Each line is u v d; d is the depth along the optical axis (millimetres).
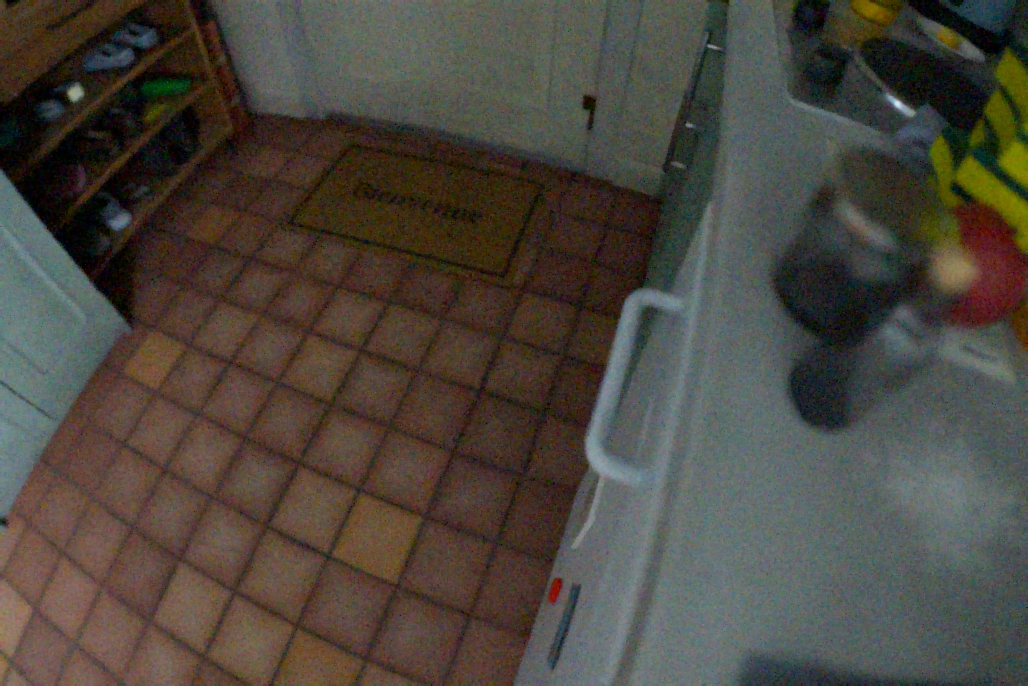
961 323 224
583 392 1220
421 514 1047
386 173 1624
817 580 174
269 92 1763
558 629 431
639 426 405
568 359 1269
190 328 1279
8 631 783
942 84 405
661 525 208
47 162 1190
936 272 139
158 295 1338
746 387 223
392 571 977
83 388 1157
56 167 1190
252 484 1058
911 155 335
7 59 758
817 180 310
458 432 1154
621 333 362
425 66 1497
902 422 213
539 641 626
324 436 1133
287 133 1764
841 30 468
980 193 226
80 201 1107
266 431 1131
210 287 1358
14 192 792
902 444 207
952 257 136
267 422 1143
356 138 1741
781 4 490
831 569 177
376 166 1644
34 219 861
